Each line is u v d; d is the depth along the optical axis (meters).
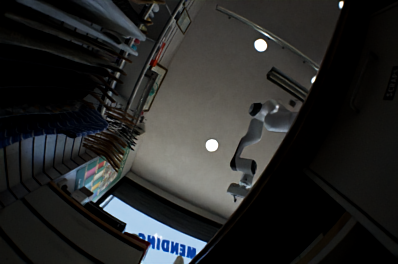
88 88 0.502
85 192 1.176
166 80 2.427
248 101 2.392
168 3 1.178
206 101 2.439
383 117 0.225
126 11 0.507
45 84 0.327
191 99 2.451
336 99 0.392
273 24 2.145
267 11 2.112
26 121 0.348
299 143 0.424
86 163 1.215
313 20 2.055
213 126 2.497
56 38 0.433
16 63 0.281
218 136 2.518
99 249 0.621
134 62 1.291
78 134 0.469
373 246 0.205
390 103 0.213
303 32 2.117
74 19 0.283
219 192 2.688
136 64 1.292
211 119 2.481
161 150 2.630
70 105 0.479
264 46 2.212
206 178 2.657
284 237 0.487
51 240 0.491
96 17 0.444
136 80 1.317
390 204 0.147
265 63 2.271
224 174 2.621
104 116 1.407
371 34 0.304
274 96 2.346
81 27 0.340
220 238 0.509
